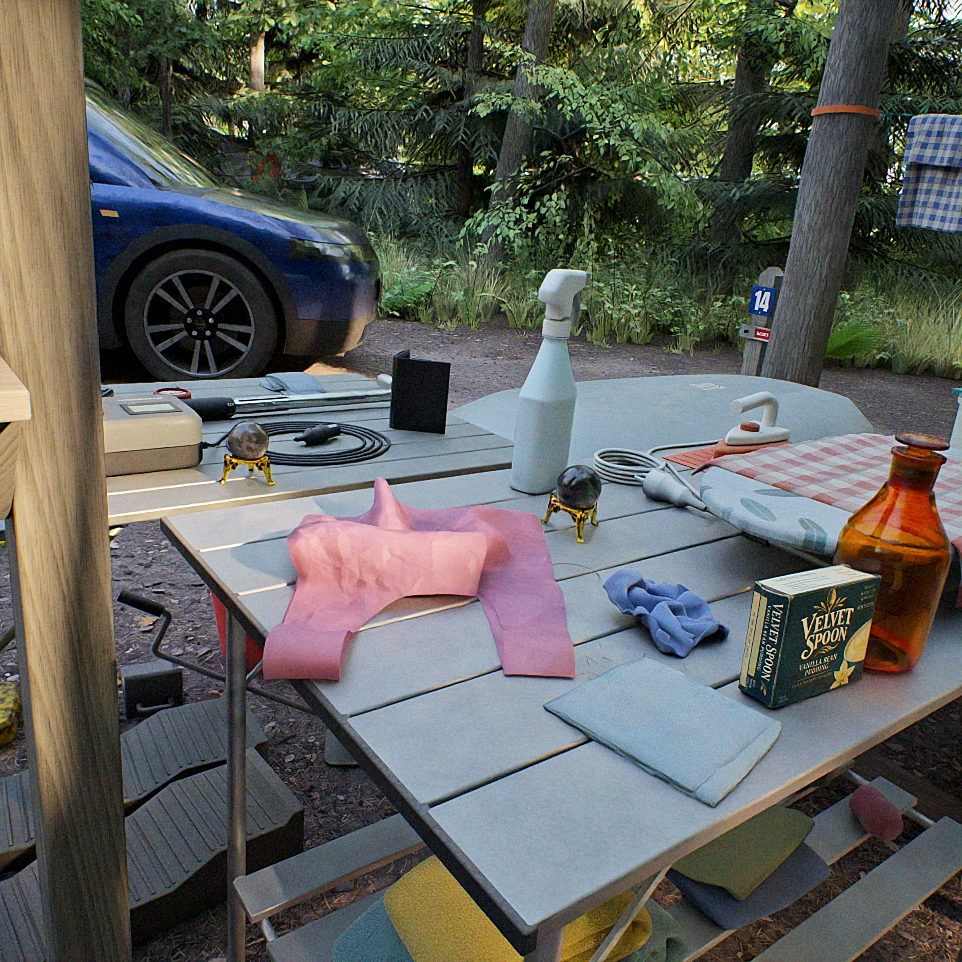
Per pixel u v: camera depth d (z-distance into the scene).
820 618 0.604
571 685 0.614
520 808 0.483
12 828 1.325
